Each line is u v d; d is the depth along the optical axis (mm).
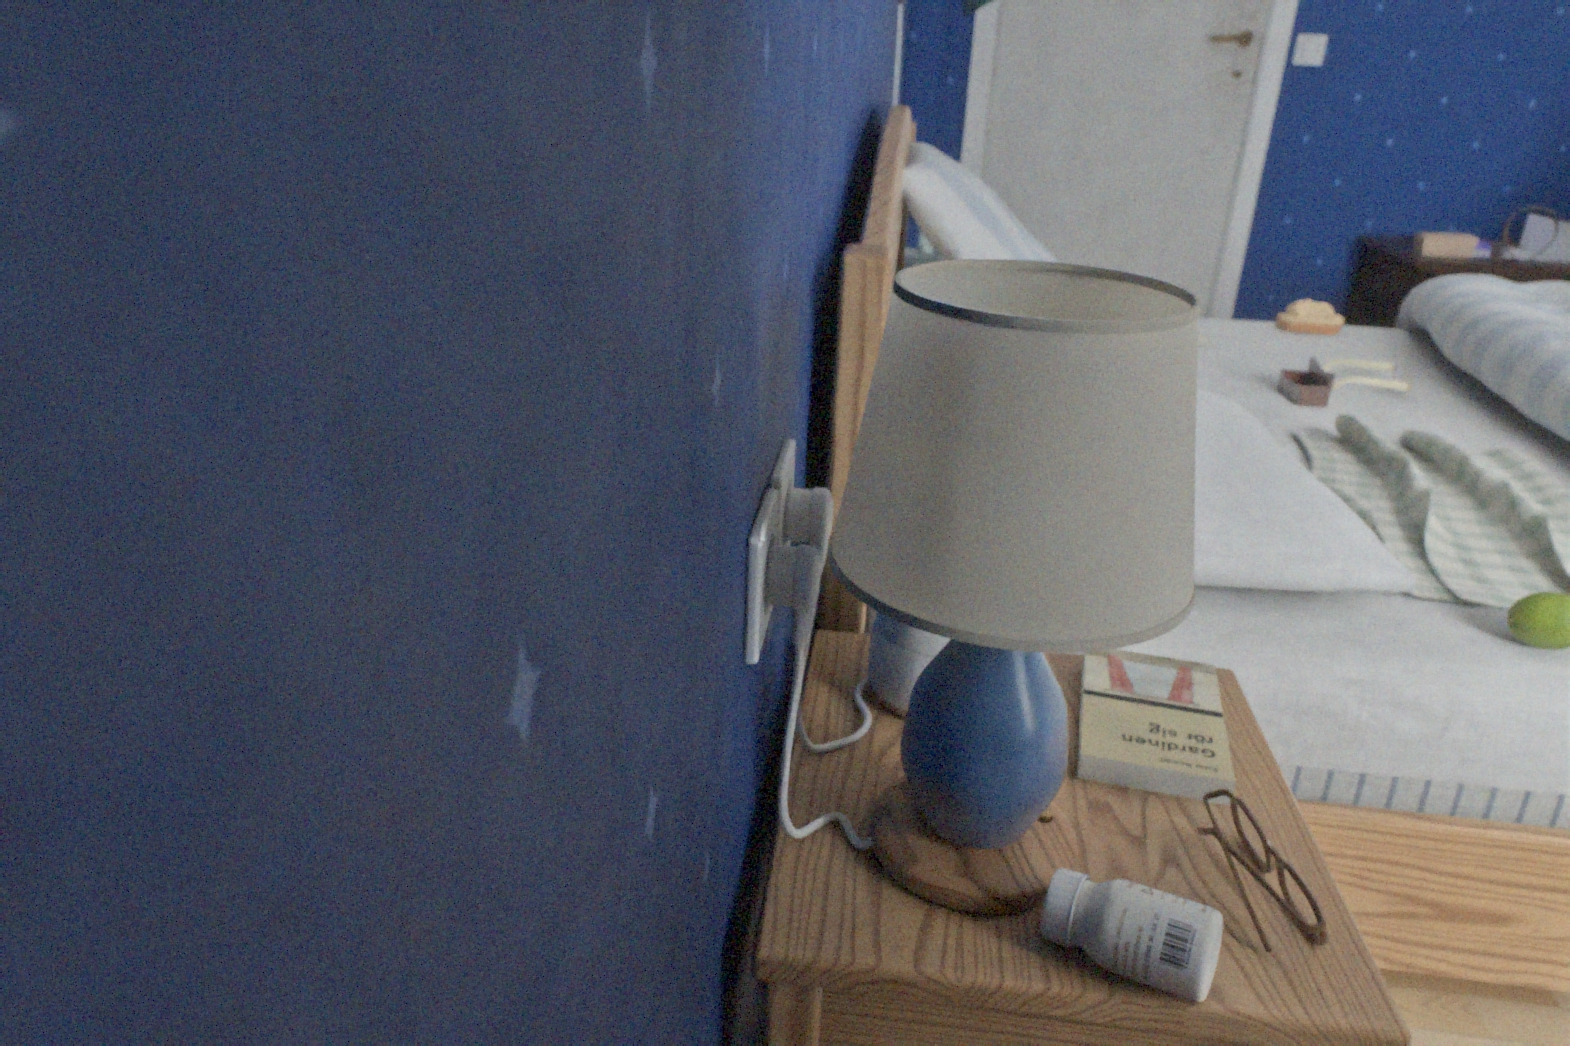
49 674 115
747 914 872
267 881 160
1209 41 3843
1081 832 822
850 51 1191
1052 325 574
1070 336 576
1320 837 1150
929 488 618
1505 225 3575
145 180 123
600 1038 386
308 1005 176
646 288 358
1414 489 1479
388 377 184
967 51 3929
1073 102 3957
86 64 114
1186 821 839
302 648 164
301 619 163
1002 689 713
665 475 412
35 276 109
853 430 1035
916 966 697
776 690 959
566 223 270
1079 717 961
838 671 1011
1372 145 3910
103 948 127
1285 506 1222
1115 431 592
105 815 126
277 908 164
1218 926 667
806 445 1056
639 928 438
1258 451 1373
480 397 224
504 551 246
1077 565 605
